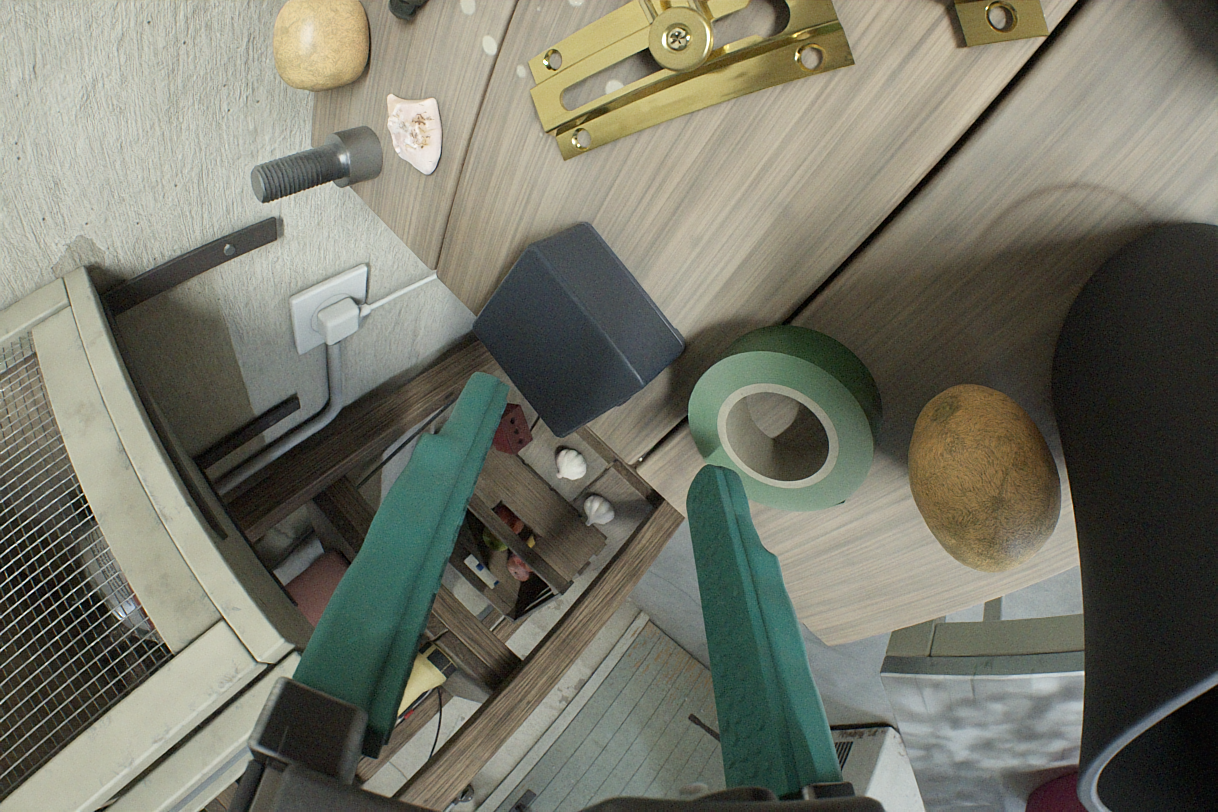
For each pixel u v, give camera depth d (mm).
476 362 735
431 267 244
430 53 171
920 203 107
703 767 1709
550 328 166
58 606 246
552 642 544
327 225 360
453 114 182
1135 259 68
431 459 94
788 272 139
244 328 356
